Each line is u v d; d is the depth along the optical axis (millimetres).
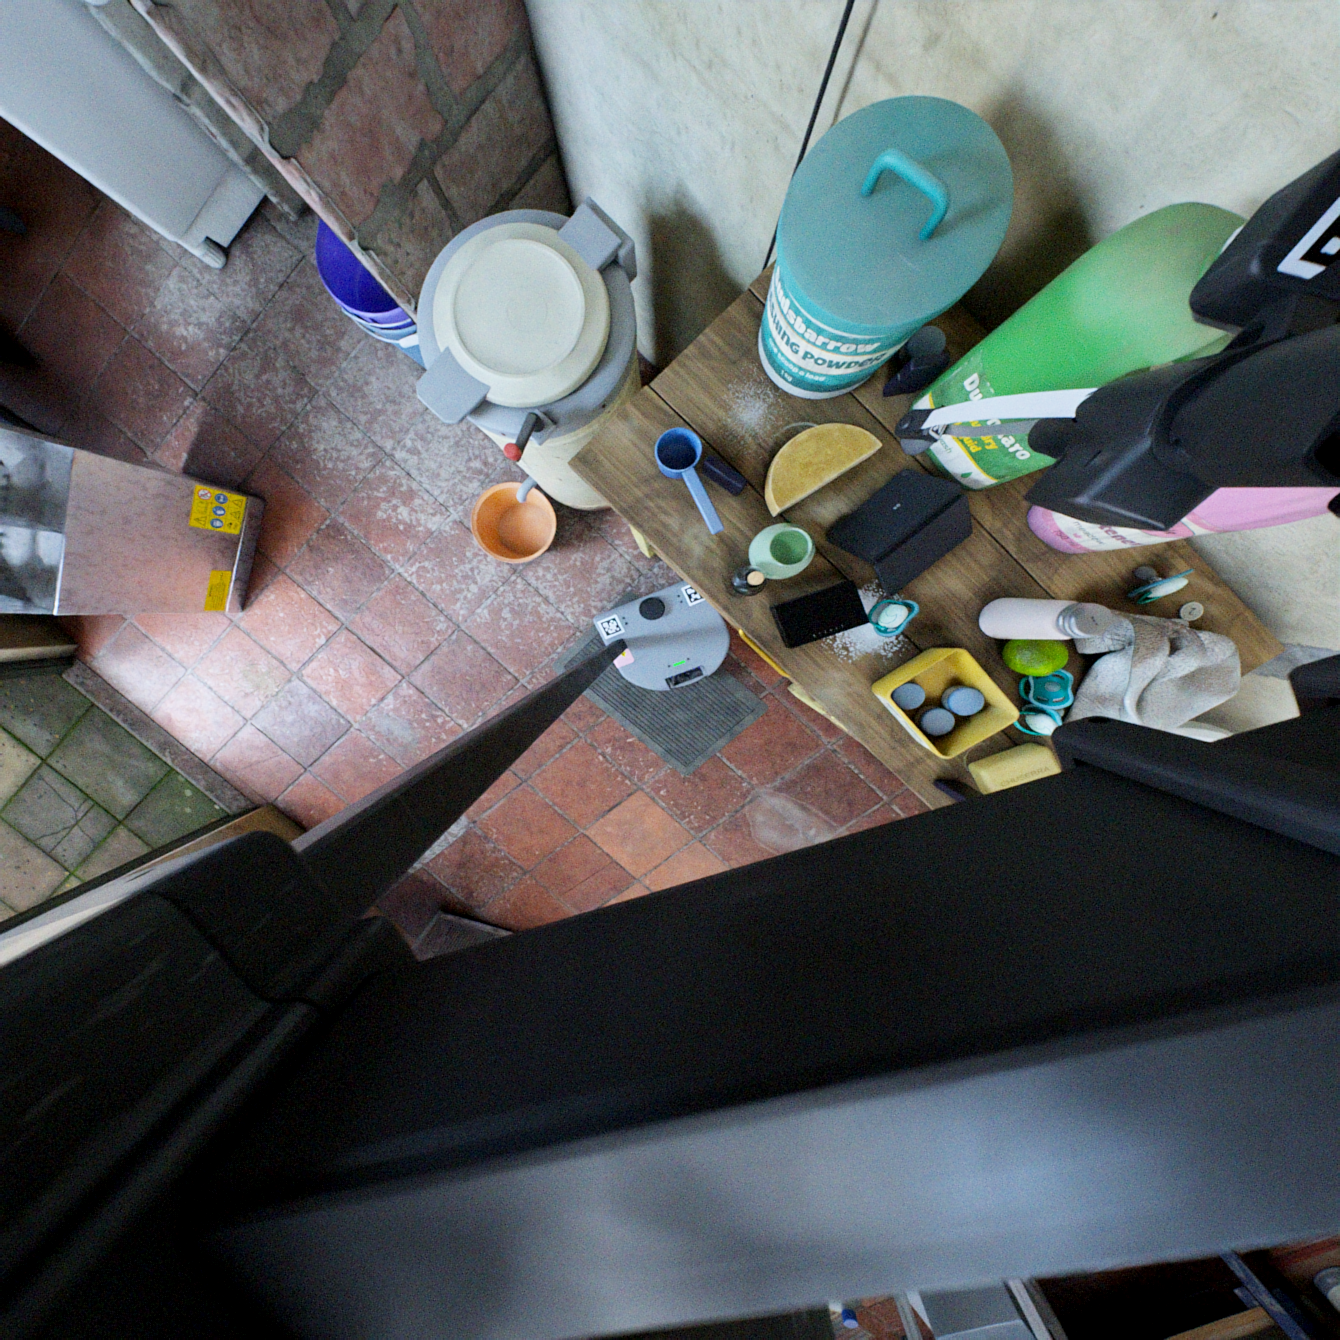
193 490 1108
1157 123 279
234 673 1417
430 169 633
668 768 1351
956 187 301
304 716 1424
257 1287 65
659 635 1110
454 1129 61
